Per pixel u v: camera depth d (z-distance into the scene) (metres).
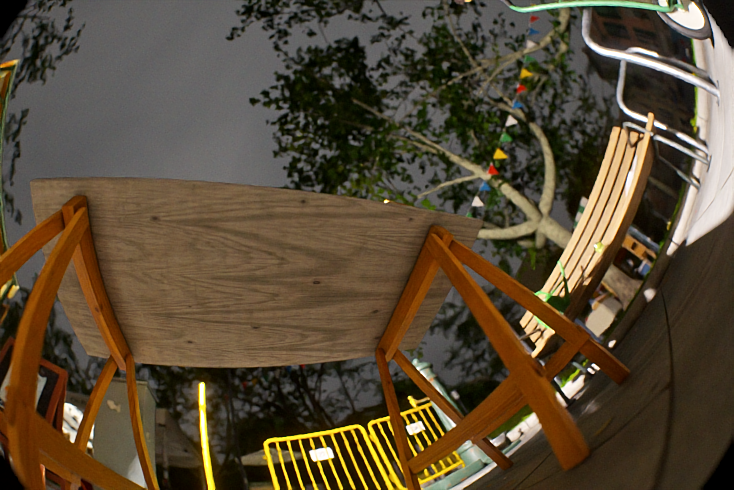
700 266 0.222
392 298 0.943
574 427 0.235
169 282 0.587
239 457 4.182
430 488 1.171
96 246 0.442
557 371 0.527
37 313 0.141
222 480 7.771
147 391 1.476
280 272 0.710
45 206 0.308
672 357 0.167
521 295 0.629
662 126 0.710
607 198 1.261
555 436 0.248
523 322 1.889
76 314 0.474
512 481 0.377
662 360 0.202
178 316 0.648
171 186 0.479
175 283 0.596
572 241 1.553
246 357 0.836
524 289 0.623
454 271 0.640
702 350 0.081
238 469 8.185
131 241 0.489
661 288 0.801
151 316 0.608
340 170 5.494
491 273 0.702
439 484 1.119
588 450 0.191
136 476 0.774
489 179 4.647
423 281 0.848
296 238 0.675
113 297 0.524
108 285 0.502
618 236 1.002
